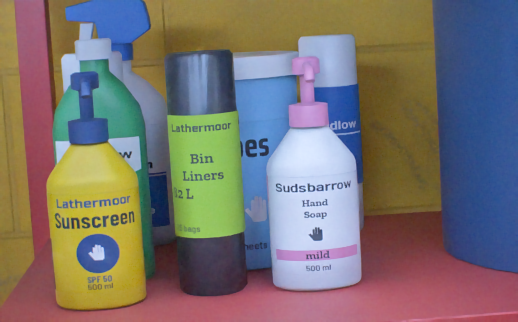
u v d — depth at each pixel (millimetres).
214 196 1056
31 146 1389
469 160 1116
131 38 1294
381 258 1182
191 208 1059
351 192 1065
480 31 1082
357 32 1493
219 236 1061
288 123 1166
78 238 1029
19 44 1375
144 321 995
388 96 1504
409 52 1499
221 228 1061
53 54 1482
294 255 1061
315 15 1489
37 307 1061
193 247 1065
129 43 1301
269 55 1141
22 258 1510
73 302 1039
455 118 1133
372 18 1492
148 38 1484
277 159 1062
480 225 1112
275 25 1488
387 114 1507
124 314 1021
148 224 1140
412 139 1512
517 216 1074
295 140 1061
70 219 1028
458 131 1130
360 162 1317
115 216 1033
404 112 1507
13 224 1505
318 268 1059
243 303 1037
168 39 1485
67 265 1036
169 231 1311
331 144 1061
